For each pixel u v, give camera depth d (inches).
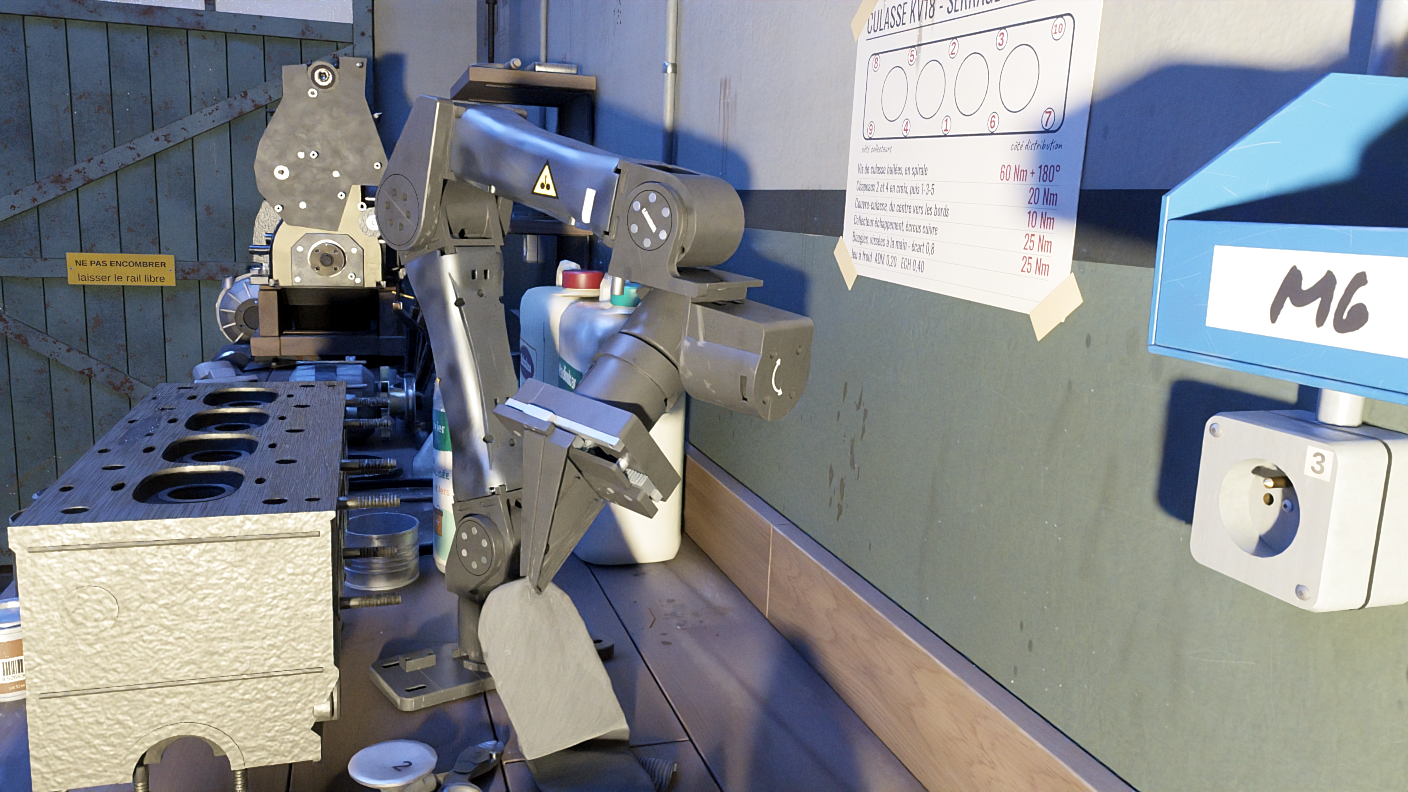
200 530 20.95
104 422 132.82
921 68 29.10
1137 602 21.32
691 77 49.58
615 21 64.16
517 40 104.37
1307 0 17.33
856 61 32.91
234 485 24.63
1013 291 25.14
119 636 20.86
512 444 32.09
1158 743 20.83
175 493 24.24
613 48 64.79
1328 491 15.04
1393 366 8.56
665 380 26.16
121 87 126.74
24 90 123.82
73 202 127.40
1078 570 23.07
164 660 21.20
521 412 25.72
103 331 130.92
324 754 28.05
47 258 126.90
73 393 131.16
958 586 27.78
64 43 124.18
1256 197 11.22
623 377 25.84
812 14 36.20
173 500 23.33
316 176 83.54
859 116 32.77
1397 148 11.69
